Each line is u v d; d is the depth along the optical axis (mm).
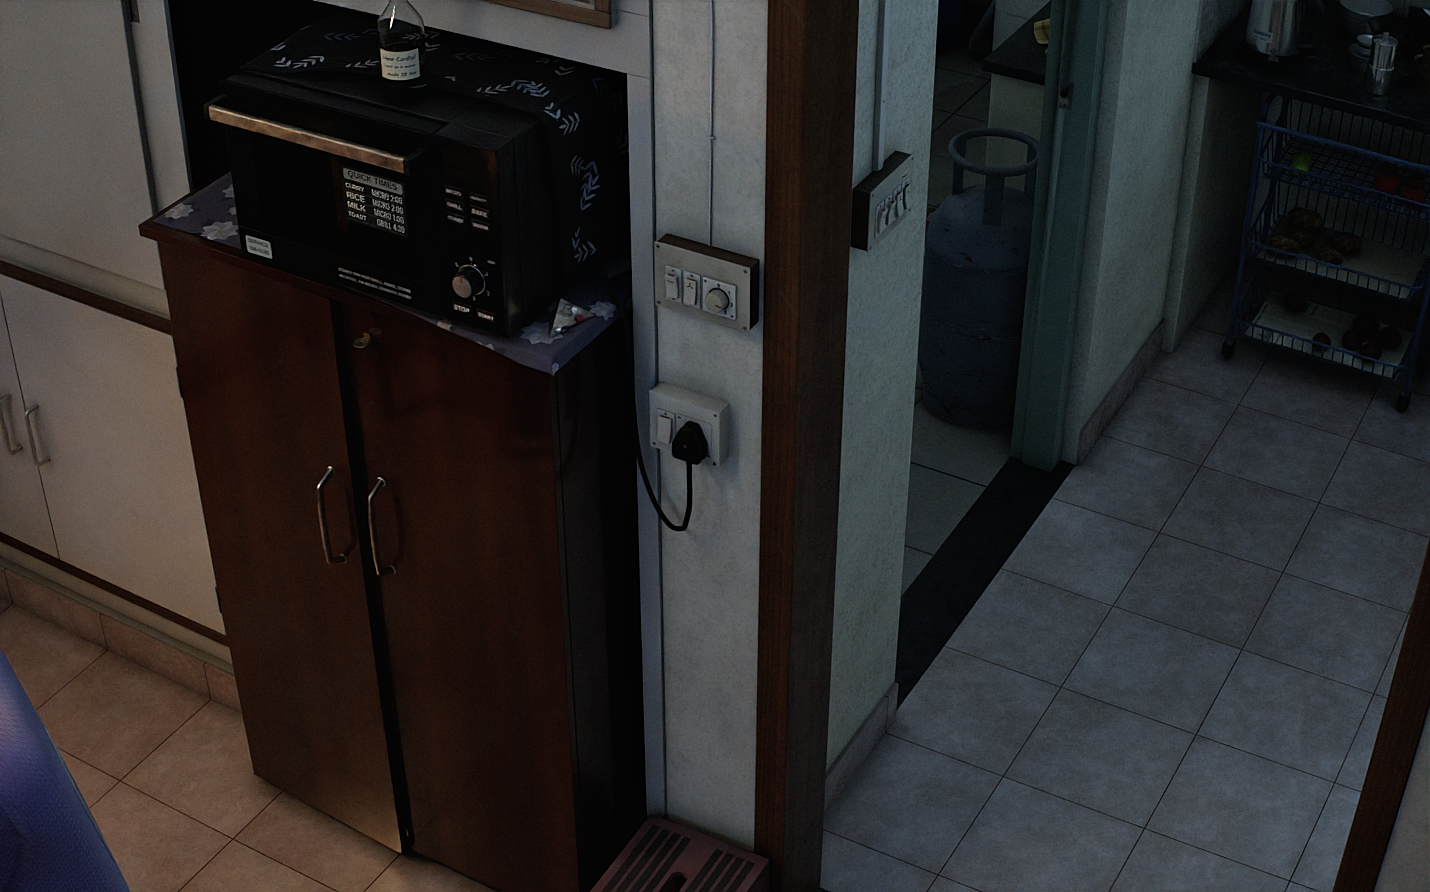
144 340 3692
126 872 3778
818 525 3204
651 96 2832
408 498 3268
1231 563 4563
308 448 3311
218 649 4124
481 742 3506
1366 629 4367
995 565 4562
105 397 3851
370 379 3167
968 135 4783
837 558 3590
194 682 4187
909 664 4289
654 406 3093
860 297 3328
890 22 3110
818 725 3487
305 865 3805
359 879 3778
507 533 3185
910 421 3721
